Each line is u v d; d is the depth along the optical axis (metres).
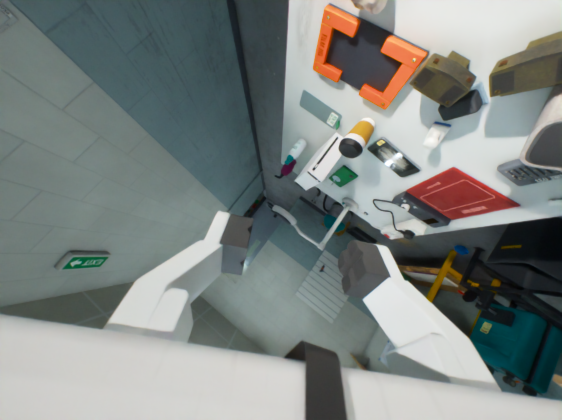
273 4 1.234
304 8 0.400
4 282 1.238
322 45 0.419
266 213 6.020
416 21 0.314
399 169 0.582
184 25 1.214
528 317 1.378
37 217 1.174
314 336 3.297
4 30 0.720
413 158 0.529
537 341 1.315
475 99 0.324
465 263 2.217
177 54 1.284
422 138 0.467
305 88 0.568
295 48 0.485
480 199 0.497
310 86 0.551
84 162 1.208
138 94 1.232
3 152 0.900
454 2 0.275
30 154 0.981
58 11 0.794
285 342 3.282
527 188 0.411
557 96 0.253
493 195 0.466
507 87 0.268
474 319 2.083
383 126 0.508
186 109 1.604
